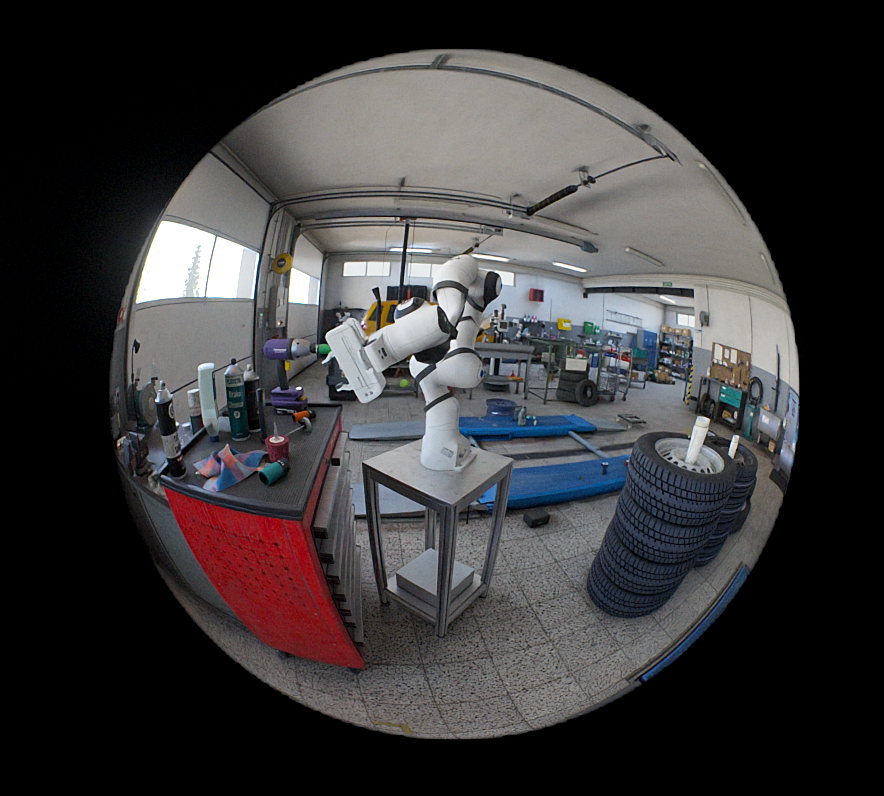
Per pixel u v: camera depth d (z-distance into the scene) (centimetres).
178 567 52.4
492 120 185.5
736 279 359.2
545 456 324.1
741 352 399.4
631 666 56.8
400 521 201.7
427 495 91.2
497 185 367.3
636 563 101.8
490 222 530.6
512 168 301.4
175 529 50.7
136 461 43.7
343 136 202.1
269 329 452.5
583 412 499.1
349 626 65.4
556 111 141.5
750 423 348.5
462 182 367.2
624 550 111.4
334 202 424.6
